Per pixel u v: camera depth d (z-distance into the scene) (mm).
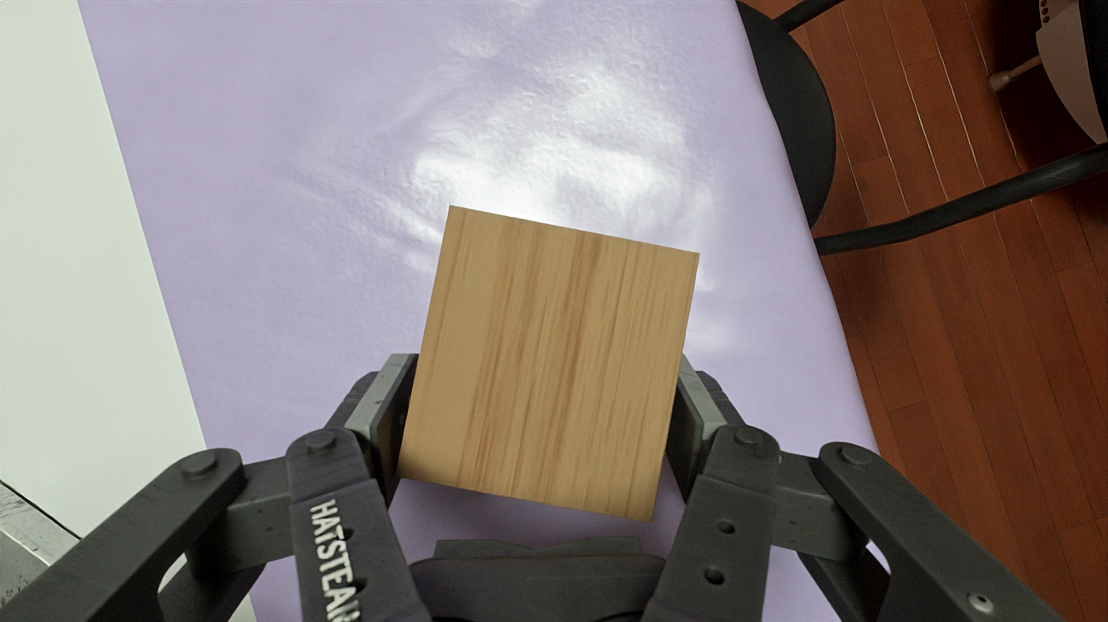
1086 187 912
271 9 179
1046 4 741
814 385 175
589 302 112
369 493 73
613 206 179
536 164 179
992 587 66
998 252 903
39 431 172
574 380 112
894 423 887
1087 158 315
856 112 905
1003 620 61
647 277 113
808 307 178
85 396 173
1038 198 908
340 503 71
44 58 177
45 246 175
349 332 175
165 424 173
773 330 175
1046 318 901
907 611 72
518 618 61
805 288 178
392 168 178
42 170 175
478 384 111
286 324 175
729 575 61
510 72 180
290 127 177
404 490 174
